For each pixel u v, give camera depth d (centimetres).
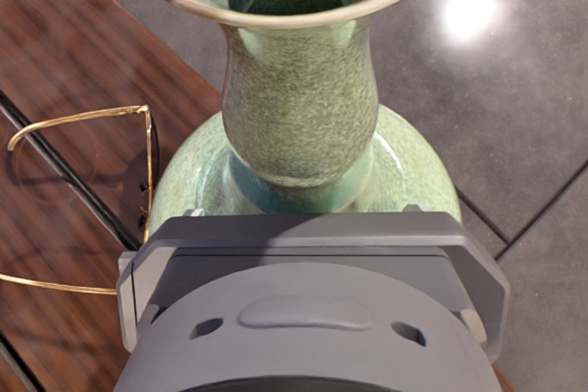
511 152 99.6
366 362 8.4
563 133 96.1
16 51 52.0
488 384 9.1
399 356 8.6
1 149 51.1
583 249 92.5
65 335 46.6
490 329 15.9
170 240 18.7
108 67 48.5
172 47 127.5
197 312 11.5
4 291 49.1
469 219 101.3
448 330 10.0
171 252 18.6
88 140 48.2
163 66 46.7
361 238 16.5
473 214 101.1
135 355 12.5
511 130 100.0
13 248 49.4
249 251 17.5
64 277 47.3
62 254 47.7
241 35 12.7
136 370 11.3
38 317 47.7
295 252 16.9
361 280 10.8
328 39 12.0
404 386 7.9
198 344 10.2
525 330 94.9
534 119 98.5
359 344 8.8
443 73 106.0
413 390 7.8
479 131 102.3
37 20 51.7
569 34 97.2
